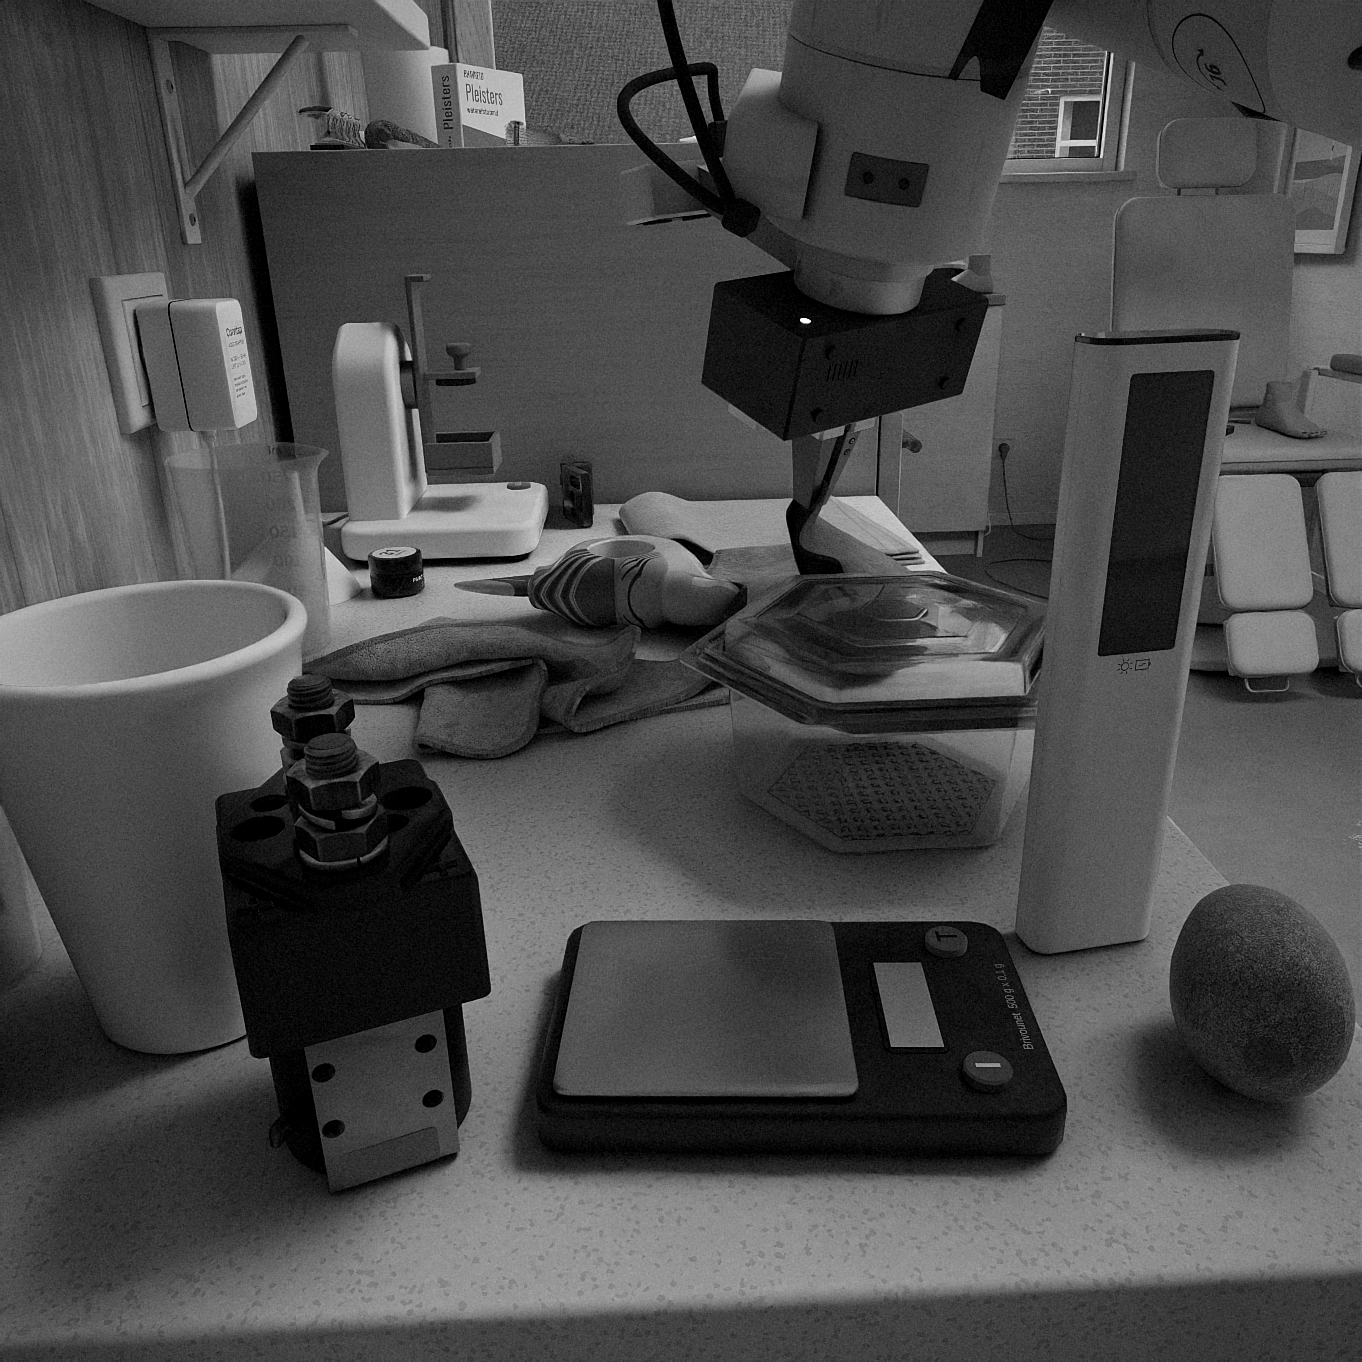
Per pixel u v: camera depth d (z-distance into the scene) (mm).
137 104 652
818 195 451
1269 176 3727
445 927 234
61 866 271
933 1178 256
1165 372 273
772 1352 233
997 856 385
